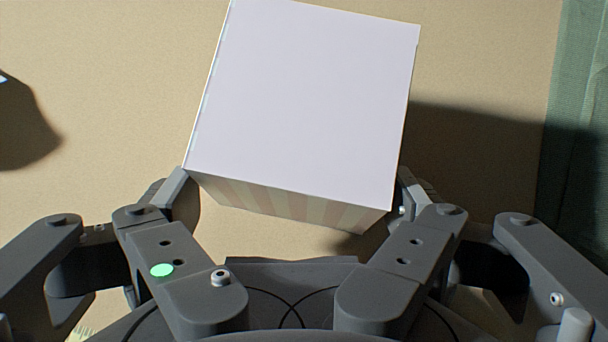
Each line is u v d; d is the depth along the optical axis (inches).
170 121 8.50
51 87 8.64
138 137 8.41
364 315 2.75
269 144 5.61
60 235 4.24
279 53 5.93
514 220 4.59
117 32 8.96
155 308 3.30
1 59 8.78
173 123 8.49
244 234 7.98
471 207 8.16
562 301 3.57
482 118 8.60
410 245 3.77
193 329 2.69
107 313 7.62
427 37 9.02
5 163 8.25
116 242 4.55
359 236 8.00
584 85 8.74
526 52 8.97
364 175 5.52
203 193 8.16
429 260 3.55
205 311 2.77
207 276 3.12
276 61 5.90
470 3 9.24
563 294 3.56
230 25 6.02
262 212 7.85
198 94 8.65
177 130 8.46
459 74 8.83
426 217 4.72
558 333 3.38
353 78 5.85
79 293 4.58
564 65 8.84
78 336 7.50
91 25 8.99
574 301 3.43
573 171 8.20
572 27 9.06
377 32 6.02
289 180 5.49
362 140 5.64
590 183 8.16
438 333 3.09
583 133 8.40
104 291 7.71
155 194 5.28
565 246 4.18
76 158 8.29
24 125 8.44
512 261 4.58
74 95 8.61
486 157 8.40
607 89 8.64
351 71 5.87
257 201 6.76
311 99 5.77
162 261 3.48
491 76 8.83
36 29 8.95
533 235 4.37
